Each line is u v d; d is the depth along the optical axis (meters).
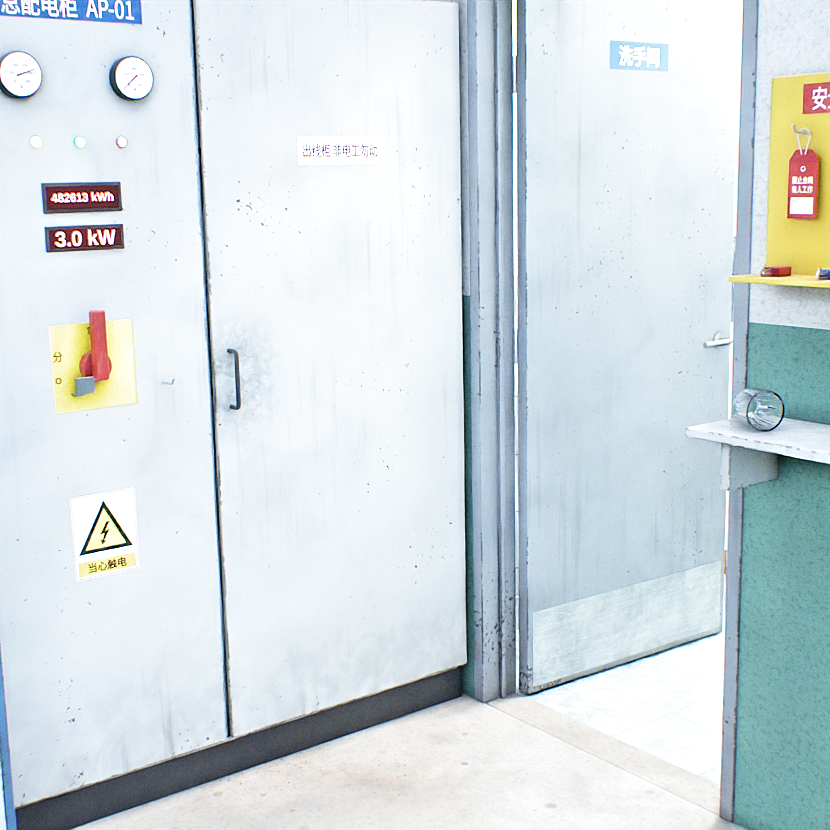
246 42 3.002
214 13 2.941
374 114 3.253
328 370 3.275
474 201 3.448
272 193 3.101
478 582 3.652
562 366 3.639
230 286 3.065
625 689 3.788
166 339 2.983
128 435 2.957
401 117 3.306
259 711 3.289
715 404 4.049
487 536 3.628
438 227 3.431
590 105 3.560
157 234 2.932
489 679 3.712
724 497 4.140
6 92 2.661
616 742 3.435
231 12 2.967
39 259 2.769
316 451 3.287
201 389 3.058
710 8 3.783
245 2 2.986
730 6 3.832
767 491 2.796
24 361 2.780
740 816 2.982
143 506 3.006
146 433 2.985
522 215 3.494
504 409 3.601
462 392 3.564
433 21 3.327
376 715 3.570
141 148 2.879
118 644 3.016
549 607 3.746
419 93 3.331
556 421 3.656
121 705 3.043
